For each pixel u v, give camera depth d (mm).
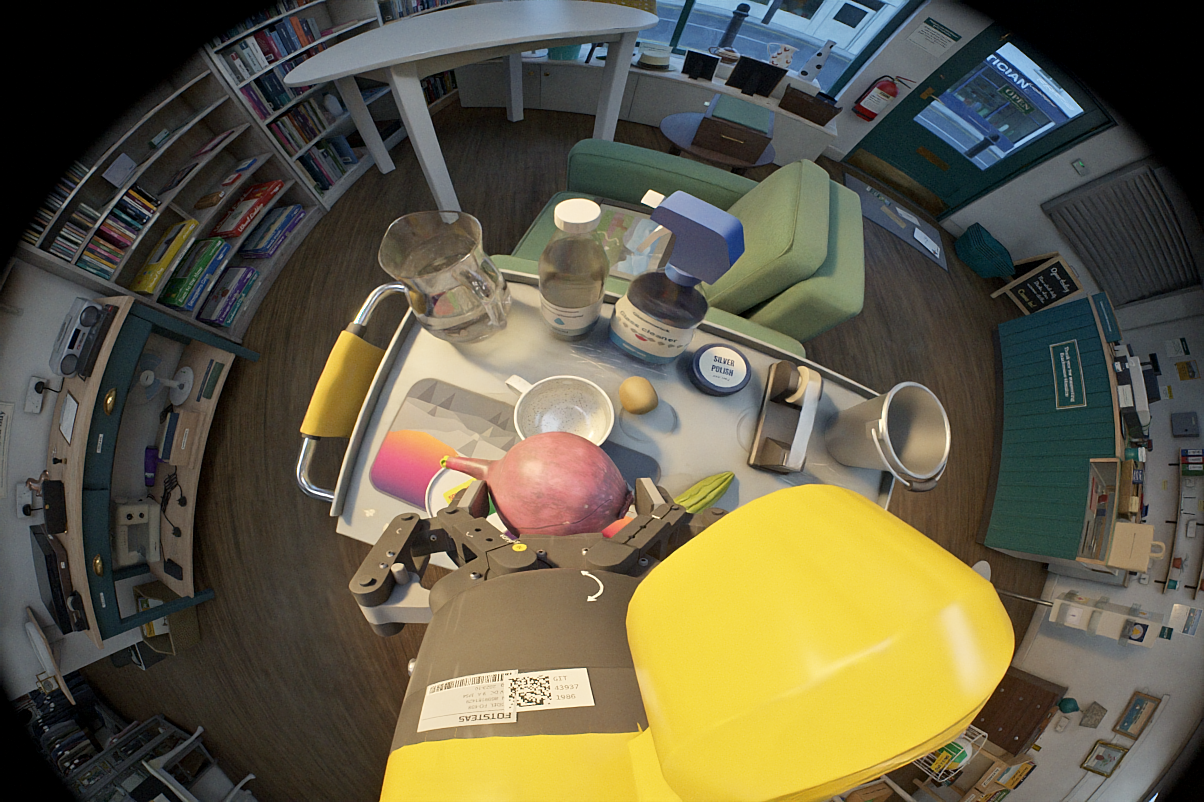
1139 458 617
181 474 891
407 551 124
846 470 480
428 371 404
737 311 754
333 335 1140
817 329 682
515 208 1221
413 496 402
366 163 1039
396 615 100
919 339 1506
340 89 391
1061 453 1081
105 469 419
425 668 57
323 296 1120
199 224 465
